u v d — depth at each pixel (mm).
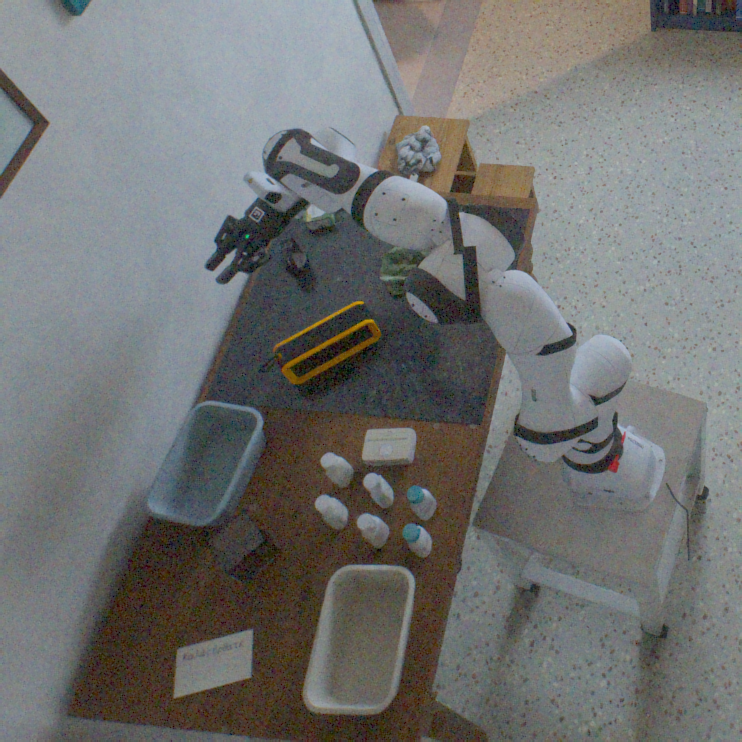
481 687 2140
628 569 1723
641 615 1979
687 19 3369
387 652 1495
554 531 1767
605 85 3277
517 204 2033
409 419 1737
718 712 2101
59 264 1406
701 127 3152
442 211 1403
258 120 1959
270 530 1618
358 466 1684
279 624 1526
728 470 2437
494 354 1814
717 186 3000
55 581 1440
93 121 1460
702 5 3353
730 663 2161
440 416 1738
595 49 3386
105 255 1508
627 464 1752
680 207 2952
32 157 1339
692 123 3164
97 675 1485
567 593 2069
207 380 1827
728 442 2483
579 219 2931
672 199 2971
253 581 1567
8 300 1311
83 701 1463
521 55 3374
